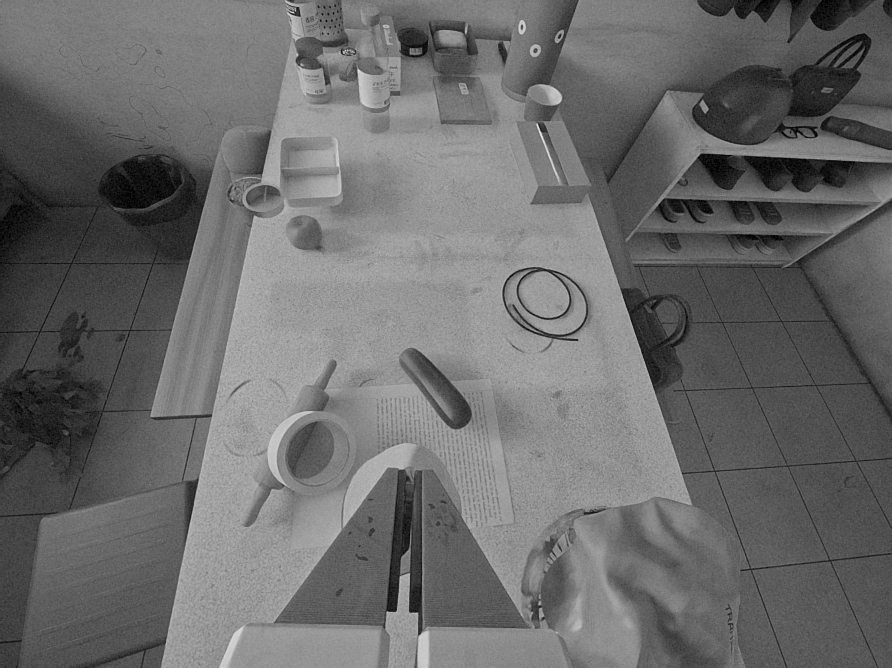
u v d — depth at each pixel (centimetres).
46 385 108.7
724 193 134.8
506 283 68.4
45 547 67.5
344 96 89.4
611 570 36.3
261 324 60.5
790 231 155.6
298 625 5.7
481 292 67.5
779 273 178.2
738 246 172.1
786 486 131.4
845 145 123.0
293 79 90.5
